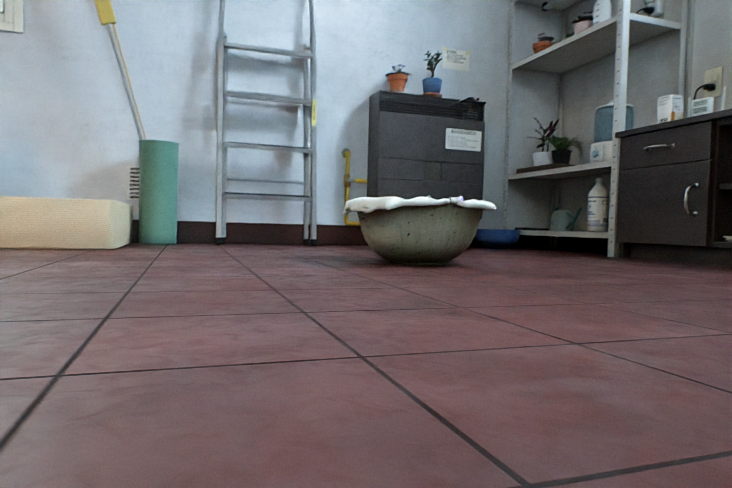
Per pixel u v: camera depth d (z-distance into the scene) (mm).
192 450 221
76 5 2149
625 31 2086
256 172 2418
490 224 2847
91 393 289
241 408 272
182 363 355
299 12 2457
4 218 1561
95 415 257
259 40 2400
